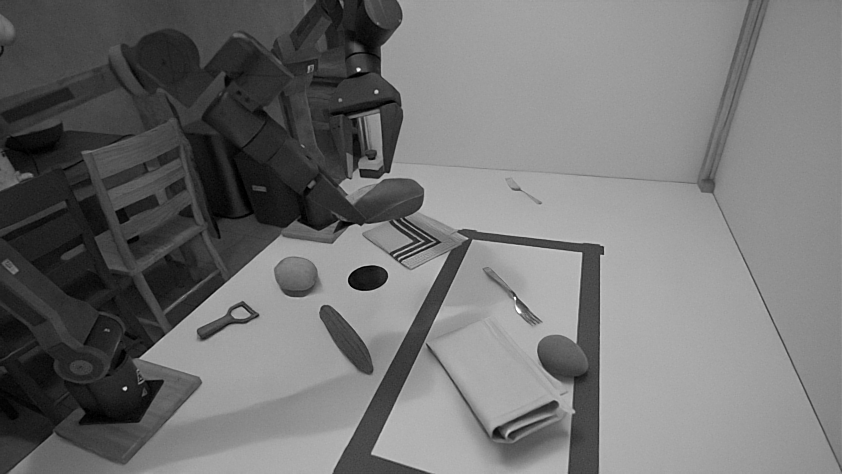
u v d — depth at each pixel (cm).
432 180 133.7
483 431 60.0
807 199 67.3
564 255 94.5
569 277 87.8
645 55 107.5
